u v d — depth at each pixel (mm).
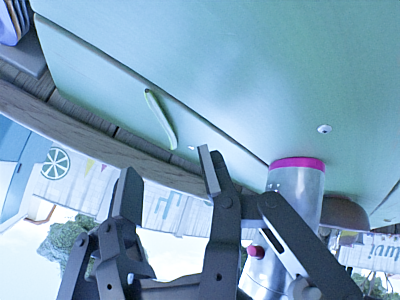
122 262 55
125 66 78
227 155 164
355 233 441
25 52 97
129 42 58
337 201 169
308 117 70
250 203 68
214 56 56
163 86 84
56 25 52
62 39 60
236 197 67
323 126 70
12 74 110
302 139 91
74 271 53
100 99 123
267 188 133
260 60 52
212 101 85
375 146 66
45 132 129
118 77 86
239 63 56
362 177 108
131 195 91
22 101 111
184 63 64
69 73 92
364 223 136
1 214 1191
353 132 65
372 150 70
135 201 93
